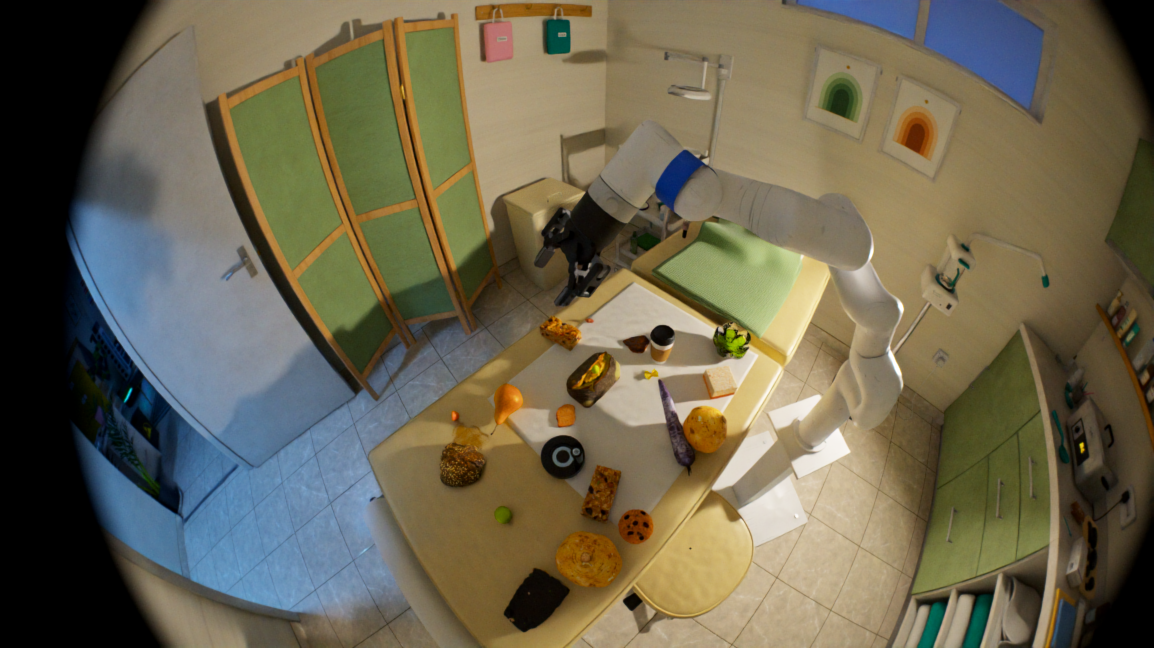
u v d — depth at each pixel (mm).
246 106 431
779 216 410
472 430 728
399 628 704
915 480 1185
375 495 1100
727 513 776
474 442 707
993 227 827
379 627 674
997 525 477
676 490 659
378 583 817
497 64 1391
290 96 612
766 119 1472
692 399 826
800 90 1256
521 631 423
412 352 1711
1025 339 748
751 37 1246
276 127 606
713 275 1156
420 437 697
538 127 1838
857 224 384
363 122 904
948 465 1042
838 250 394
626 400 819
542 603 458
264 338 887
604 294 1096
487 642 393
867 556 967
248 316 785
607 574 475
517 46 1405
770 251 1199
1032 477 412
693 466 700
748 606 906
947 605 501
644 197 427
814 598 884
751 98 1458
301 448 1145
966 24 488
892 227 1269
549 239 510
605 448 725
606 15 1660
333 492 1044
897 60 830
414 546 509
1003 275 855
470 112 1447
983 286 971
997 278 890
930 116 852
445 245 1438
